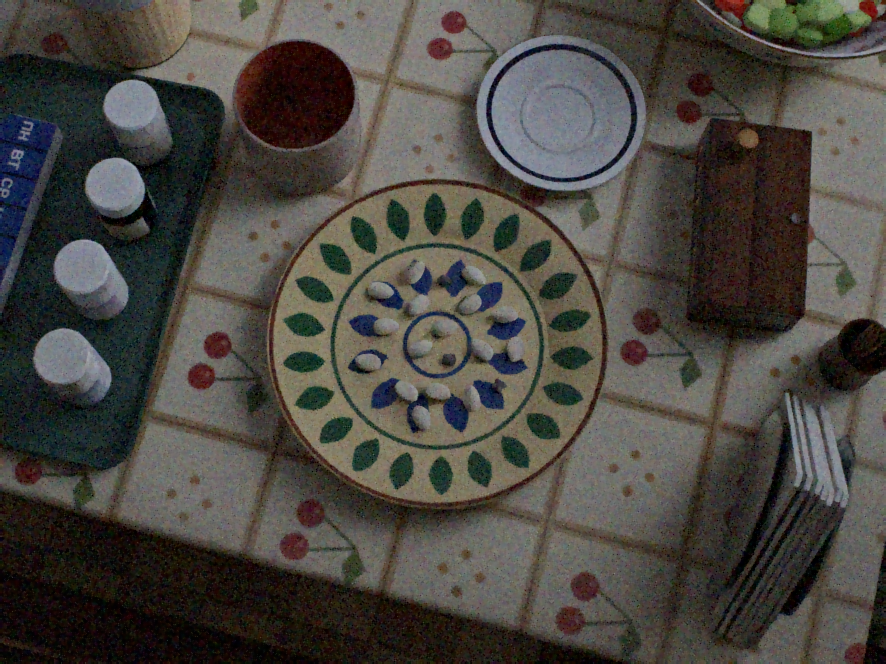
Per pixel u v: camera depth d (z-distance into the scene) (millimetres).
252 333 886
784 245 865
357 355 875
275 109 927
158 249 897
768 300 854
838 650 839
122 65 929
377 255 891
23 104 923
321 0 953
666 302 898
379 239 891
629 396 880
